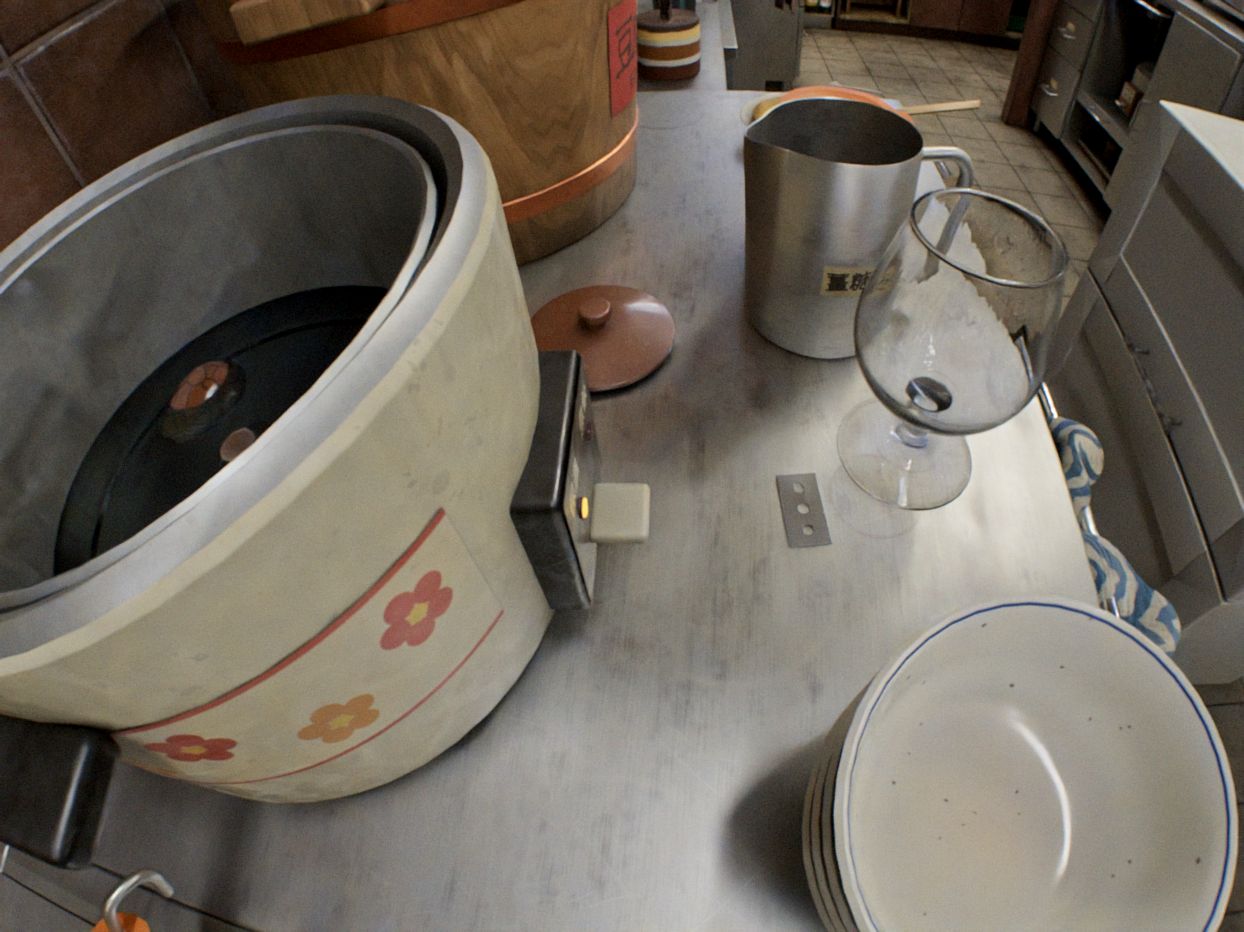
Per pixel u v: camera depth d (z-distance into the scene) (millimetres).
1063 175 1941
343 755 202
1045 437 328
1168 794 144
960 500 313
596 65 370
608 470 347
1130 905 136
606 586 309
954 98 2333
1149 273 874
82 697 120
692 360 387
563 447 218
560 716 275
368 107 227
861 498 320
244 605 127
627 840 242
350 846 248
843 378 367
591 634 296
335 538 138
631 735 267
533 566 238
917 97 2340
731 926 217
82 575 118
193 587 115
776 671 276
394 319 138
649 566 313
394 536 155
